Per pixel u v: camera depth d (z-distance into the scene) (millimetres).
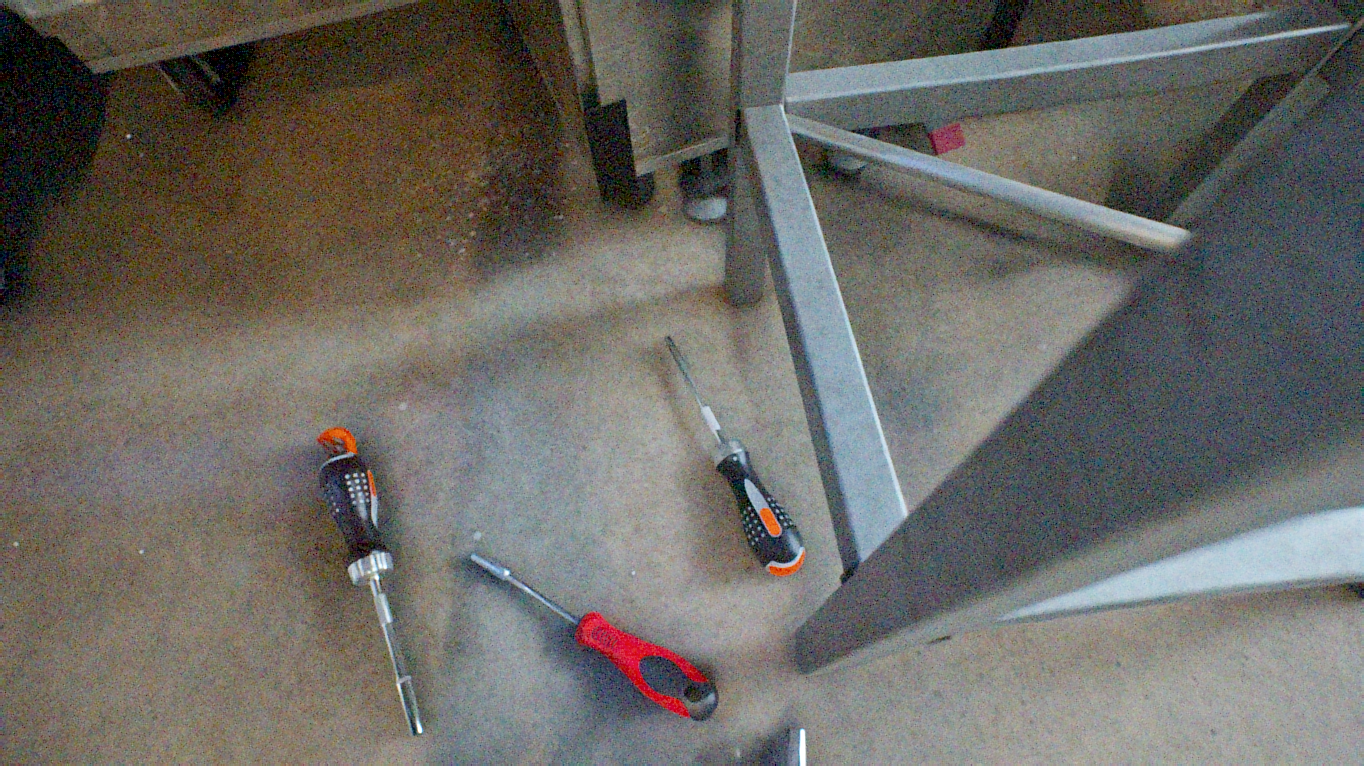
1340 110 62
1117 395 95
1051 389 111
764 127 392
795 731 413
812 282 334
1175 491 86
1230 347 75
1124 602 255
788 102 406
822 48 493
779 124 393
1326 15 426
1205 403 80
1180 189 556
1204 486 82
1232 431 77
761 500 474
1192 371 81
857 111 420
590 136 469
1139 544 102
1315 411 67
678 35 433
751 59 373
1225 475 78
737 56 377
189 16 611
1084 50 420
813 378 307
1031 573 126
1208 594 258
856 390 303
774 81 389
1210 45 418
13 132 731
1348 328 63
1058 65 414
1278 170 68
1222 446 78
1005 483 131
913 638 234
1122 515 97
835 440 291
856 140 395
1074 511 109
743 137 405
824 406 299
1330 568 260
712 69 467
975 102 427
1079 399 103
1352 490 82
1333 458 67
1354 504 91
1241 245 72
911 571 194
